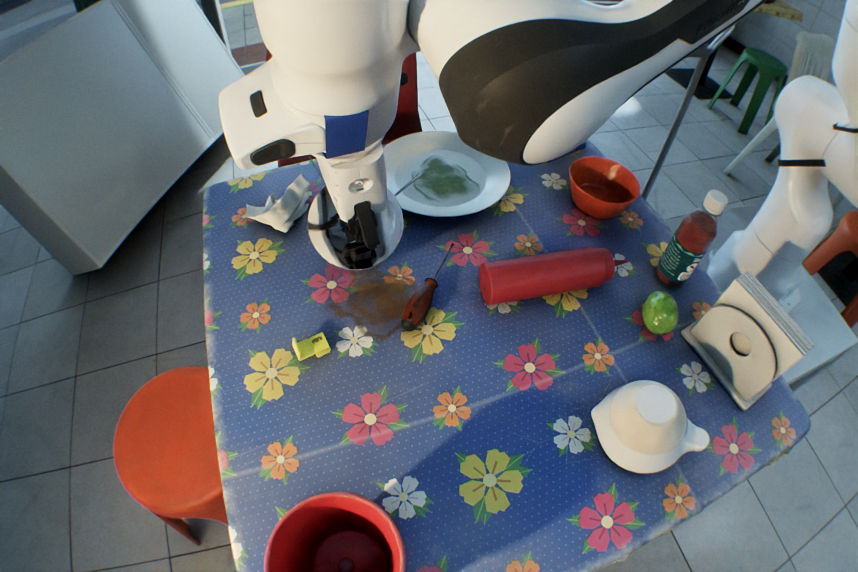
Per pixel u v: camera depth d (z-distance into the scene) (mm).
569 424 463
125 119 1410
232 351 506
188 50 1634
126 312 1416
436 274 565
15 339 1319
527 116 199
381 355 510
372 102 266
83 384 1238
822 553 946
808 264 1328
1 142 1017
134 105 1438
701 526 1037
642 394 416
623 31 184
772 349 417
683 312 556
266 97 279
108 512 1009
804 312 693
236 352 505
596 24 184
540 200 679
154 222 1691
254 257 595
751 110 2192
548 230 639
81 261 1361
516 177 711
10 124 1037
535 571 372
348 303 552
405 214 650
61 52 1160
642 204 686
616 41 182
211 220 638
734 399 475
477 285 574
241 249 603
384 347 516
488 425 462
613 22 187
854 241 1128
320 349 497
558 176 718
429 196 667
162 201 1770
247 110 280
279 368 495
